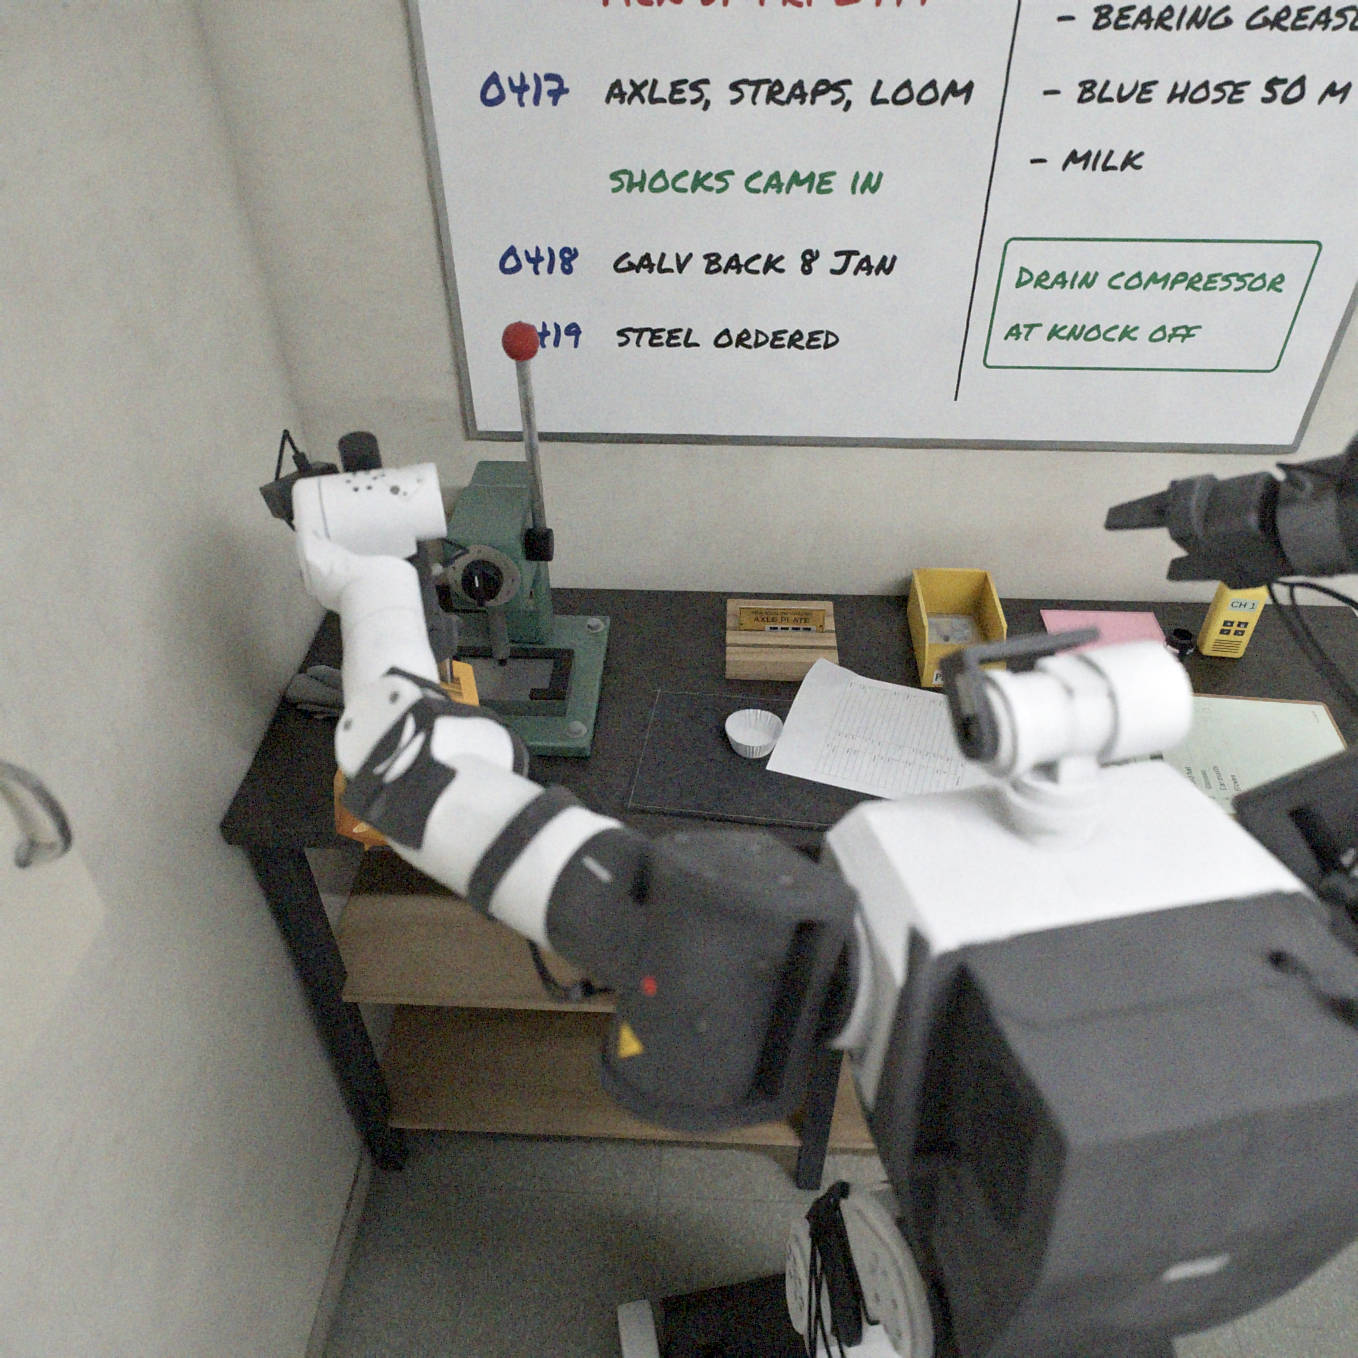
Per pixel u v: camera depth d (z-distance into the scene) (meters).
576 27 1.134
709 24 1.126
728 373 1.374
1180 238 1.241
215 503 1.224
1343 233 1.228
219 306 1.220
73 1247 0.986
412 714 0.723
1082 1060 0.501
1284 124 1.160
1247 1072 0.491
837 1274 1.091
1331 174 1.189
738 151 1.204
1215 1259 0.544
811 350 1.349
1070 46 1.123
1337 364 1.341
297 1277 1.529
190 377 1.159
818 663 1.419
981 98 1.158
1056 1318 0.568
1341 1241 0.570
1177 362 1.336
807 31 1.126
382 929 1.596
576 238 1.274
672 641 1.511
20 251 0.876
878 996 0.602
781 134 1.191
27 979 0.775
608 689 1.431
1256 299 1.281
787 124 1.184
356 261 1.318
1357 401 1.370
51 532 0.927
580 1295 1.686
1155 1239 0.511
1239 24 1.103
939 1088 0.607
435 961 1.552
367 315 1.361
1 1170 0.883
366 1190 1.806
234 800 1.279
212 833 1.237
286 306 1.359
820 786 1.285
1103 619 1.538
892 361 1.353
